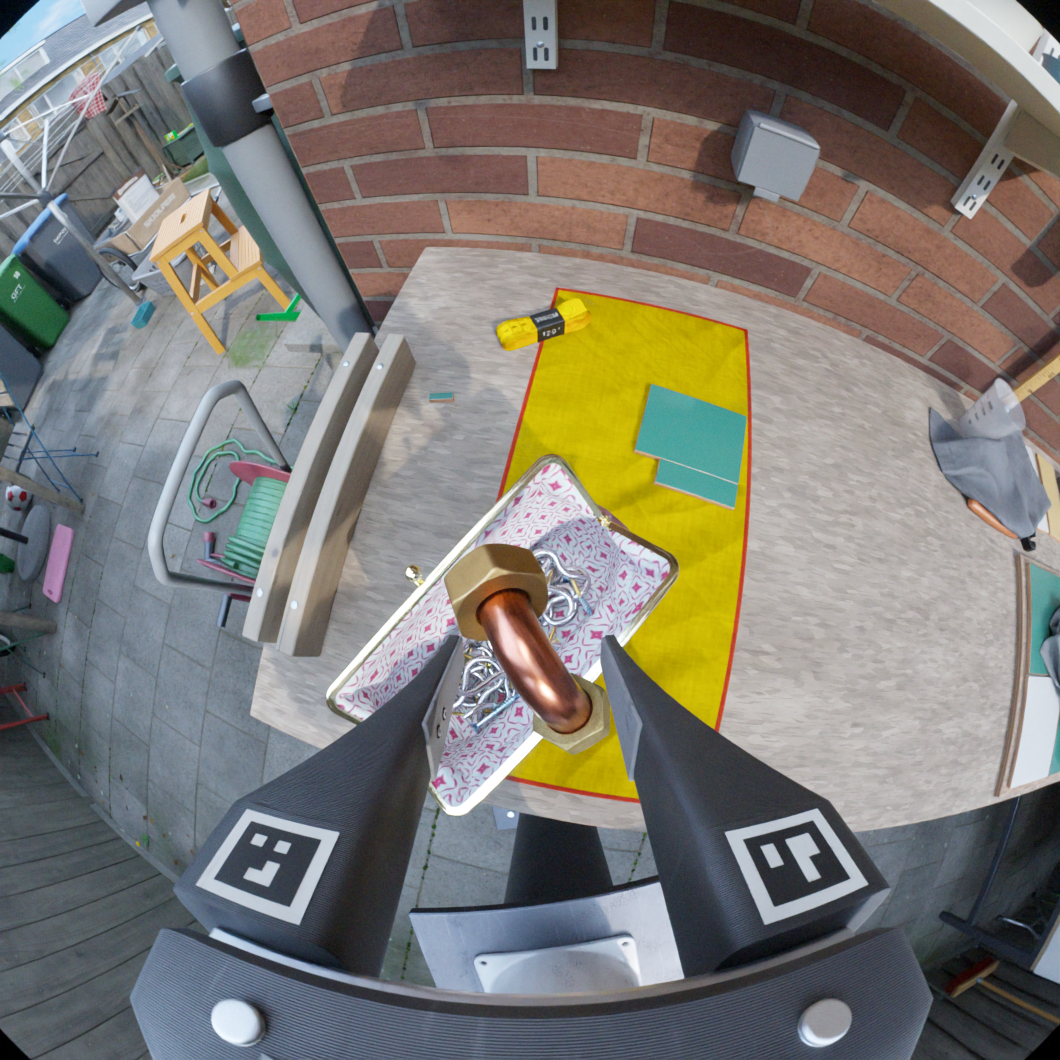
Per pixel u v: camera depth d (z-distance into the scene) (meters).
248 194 0.385
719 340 0.400
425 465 0.374
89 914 0.433
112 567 1.283
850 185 0.230
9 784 0.603
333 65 0.205
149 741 1.089
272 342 1.520
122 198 1.210
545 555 0.320
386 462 0.377
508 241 0.440
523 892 0.330
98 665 1.168
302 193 0.435
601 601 0.302
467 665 0.296
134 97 1.351
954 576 0.319
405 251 0.476
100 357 1.689
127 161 1.891
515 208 0.389
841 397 0.380
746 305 0.416
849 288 0.346
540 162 0.324
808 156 0.200
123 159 1.823
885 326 0.367
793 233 0.315
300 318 1.120
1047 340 0.210
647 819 0.075
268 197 0.397
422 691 0.100
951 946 0.590
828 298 0.374
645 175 0.313
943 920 0.653
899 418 0.372
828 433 0.368
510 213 0.397
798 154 0.203
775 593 0.330
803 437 0.368
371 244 0.467
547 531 0.319
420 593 0.221
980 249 0.194
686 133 0.253
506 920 0.237
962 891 0.707
